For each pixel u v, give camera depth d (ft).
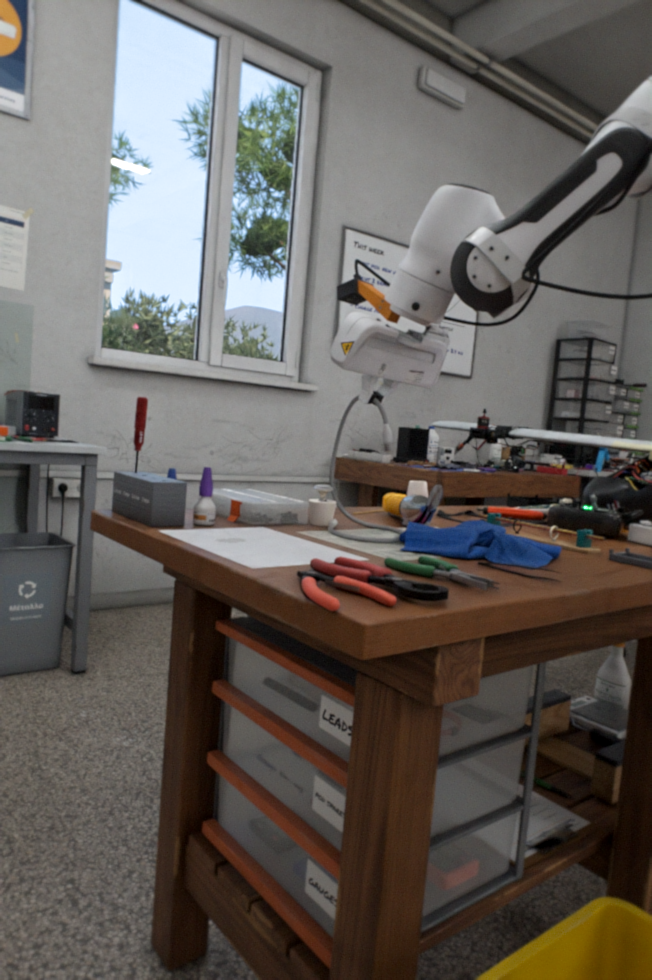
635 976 2.257
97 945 3.725
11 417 8.305
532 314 15.239
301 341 11.819
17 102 8.480
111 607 9.996
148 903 4.075
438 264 3.027
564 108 13.916
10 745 5.799
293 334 11.612
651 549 3.744
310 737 2.910
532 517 4.612
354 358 3.104
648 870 3.661
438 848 2.967
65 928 3.826
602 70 14.027
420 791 2.401
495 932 4.076
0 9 8.251
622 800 3.777
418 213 12.799
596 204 2.565
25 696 6.784
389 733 2.317
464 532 3.085
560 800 4.179
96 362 9.267
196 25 10.098
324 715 2.834
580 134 15.477
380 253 12.288
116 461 9.802
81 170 9.048
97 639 8.620
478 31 12.248
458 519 4.370
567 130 15.172
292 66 10.997
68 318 9.167
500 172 14.051
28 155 8.638
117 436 9.768
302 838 2.843
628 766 3.753
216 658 3.538
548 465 13.345
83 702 6.758
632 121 2.590
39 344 8.981
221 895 3.265
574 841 3.747
